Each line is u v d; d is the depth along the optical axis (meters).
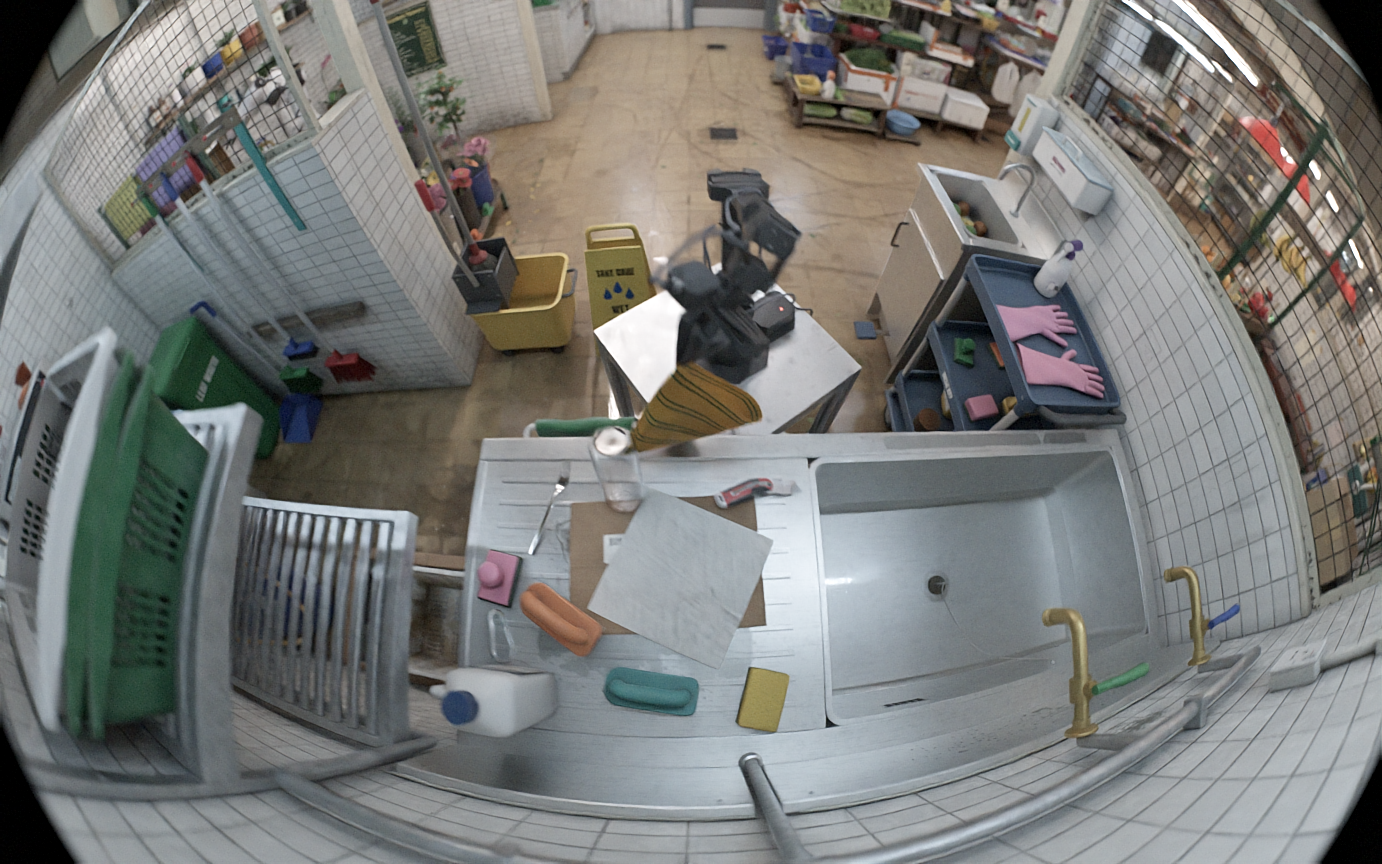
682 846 0.364
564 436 0.953
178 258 0.882
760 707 0.639
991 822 0.249
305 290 1.242
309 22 1.519
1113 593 0.806
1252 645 0.330
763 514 0.820
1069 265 0.952
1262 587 0.378
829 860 0.252
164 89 0.642
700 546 0.786
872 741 0.637
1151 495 0.783
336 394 1.915
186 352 1.095
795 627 0.733
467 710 0.440
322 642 0.551
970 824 0.255
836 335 2.038
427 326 1.529
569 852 0.329
